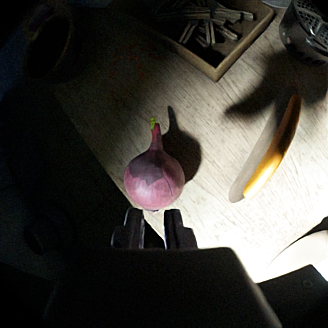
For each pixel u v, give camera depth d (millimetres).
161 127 255
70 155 1349
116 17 246
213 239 261
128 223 100
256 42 208
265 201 236
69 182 1390
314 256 171
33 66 219
